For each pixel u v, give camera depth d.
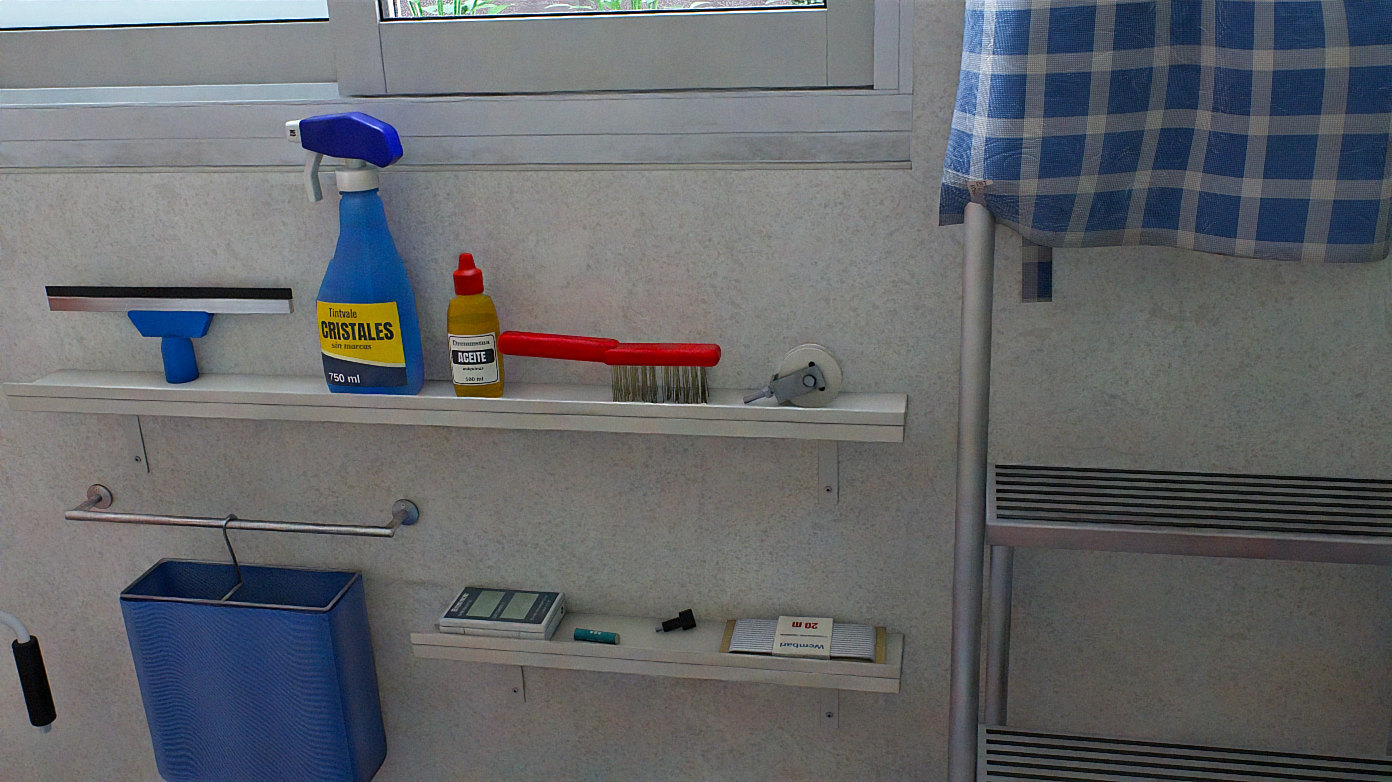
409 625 1.310
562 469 1.214
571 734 1.318
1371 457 1.062
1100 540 0.998
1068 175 0.939
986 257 0.997
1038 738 1.104
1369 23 0.849
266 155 1.175
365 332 1.129
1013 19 0.922
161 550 1.339
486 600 1.241
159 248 1.217
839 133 1.067
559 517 1.232
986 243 0.994
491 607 1.228
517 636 1.201
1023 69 0.927
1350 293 1.021
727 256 1.111
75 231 1.229
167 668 1.282
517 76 1.111
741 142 1.085
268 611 1.233
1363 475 1.068
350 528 1.224
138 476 1.313
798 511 1.181
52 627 1.405
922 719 1.231
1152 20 0.904
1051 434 1.109
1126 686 1.177
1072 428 1.103
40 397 1.207
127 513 1.275
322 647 1.231
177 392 1.174
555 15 1.092
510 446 1.216
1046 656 1.182
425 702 1.340
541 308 1.161
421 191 1.145
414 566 1.284
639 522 1.217
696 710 1.278
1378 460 1.061
